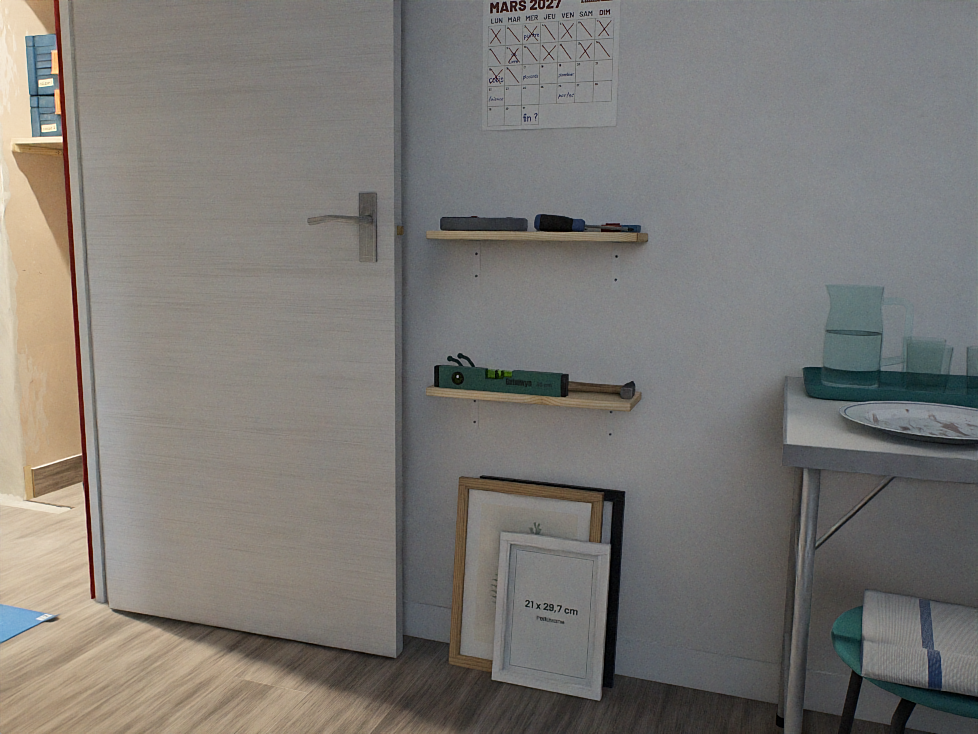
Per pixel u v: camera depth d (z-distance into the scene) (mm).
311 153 1850
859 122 1605
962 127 1549
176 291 2008
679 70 1702
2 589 2337
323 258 1877
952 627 1170
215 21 1876
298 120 1848
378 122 1792
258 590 2058
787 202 1668
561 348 1867
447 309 1946
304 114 1841
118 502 2152
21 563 2522
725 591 1818
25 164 3031
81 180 2100
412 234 1950
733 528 1793
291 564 2018
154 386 2067
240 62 1871
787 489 1744
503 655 1881
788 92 1639
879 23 1571
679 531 1834
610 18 1729
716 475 1790
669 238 1755
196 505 2079
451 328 1949
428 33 1870
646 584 1876
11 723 1700
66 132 2097
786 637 1669
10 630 2090
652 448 1829
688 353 1774
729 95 1676
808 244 1665
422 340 1979
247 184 1909
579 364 1858
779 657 1798
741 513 1783
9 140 2964
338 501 1953
